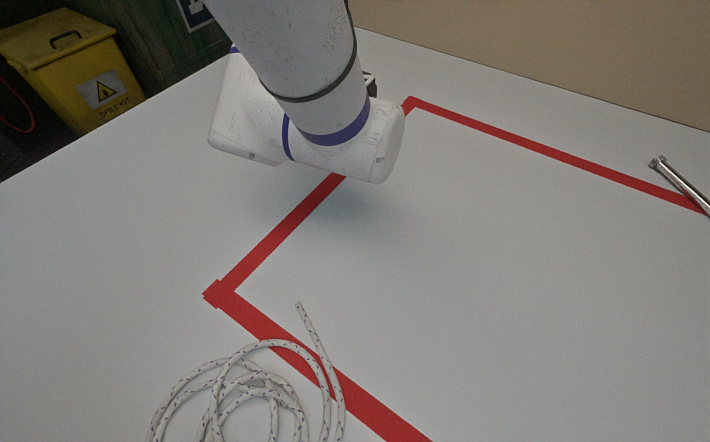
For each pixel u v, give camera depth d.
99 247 0.563
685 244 0.546
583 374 0.433
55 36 1.570
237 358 0.437
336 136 0.338
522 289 0.504
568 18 0.714
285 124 0.389
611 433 0.394
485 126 0.732
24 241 0.573
